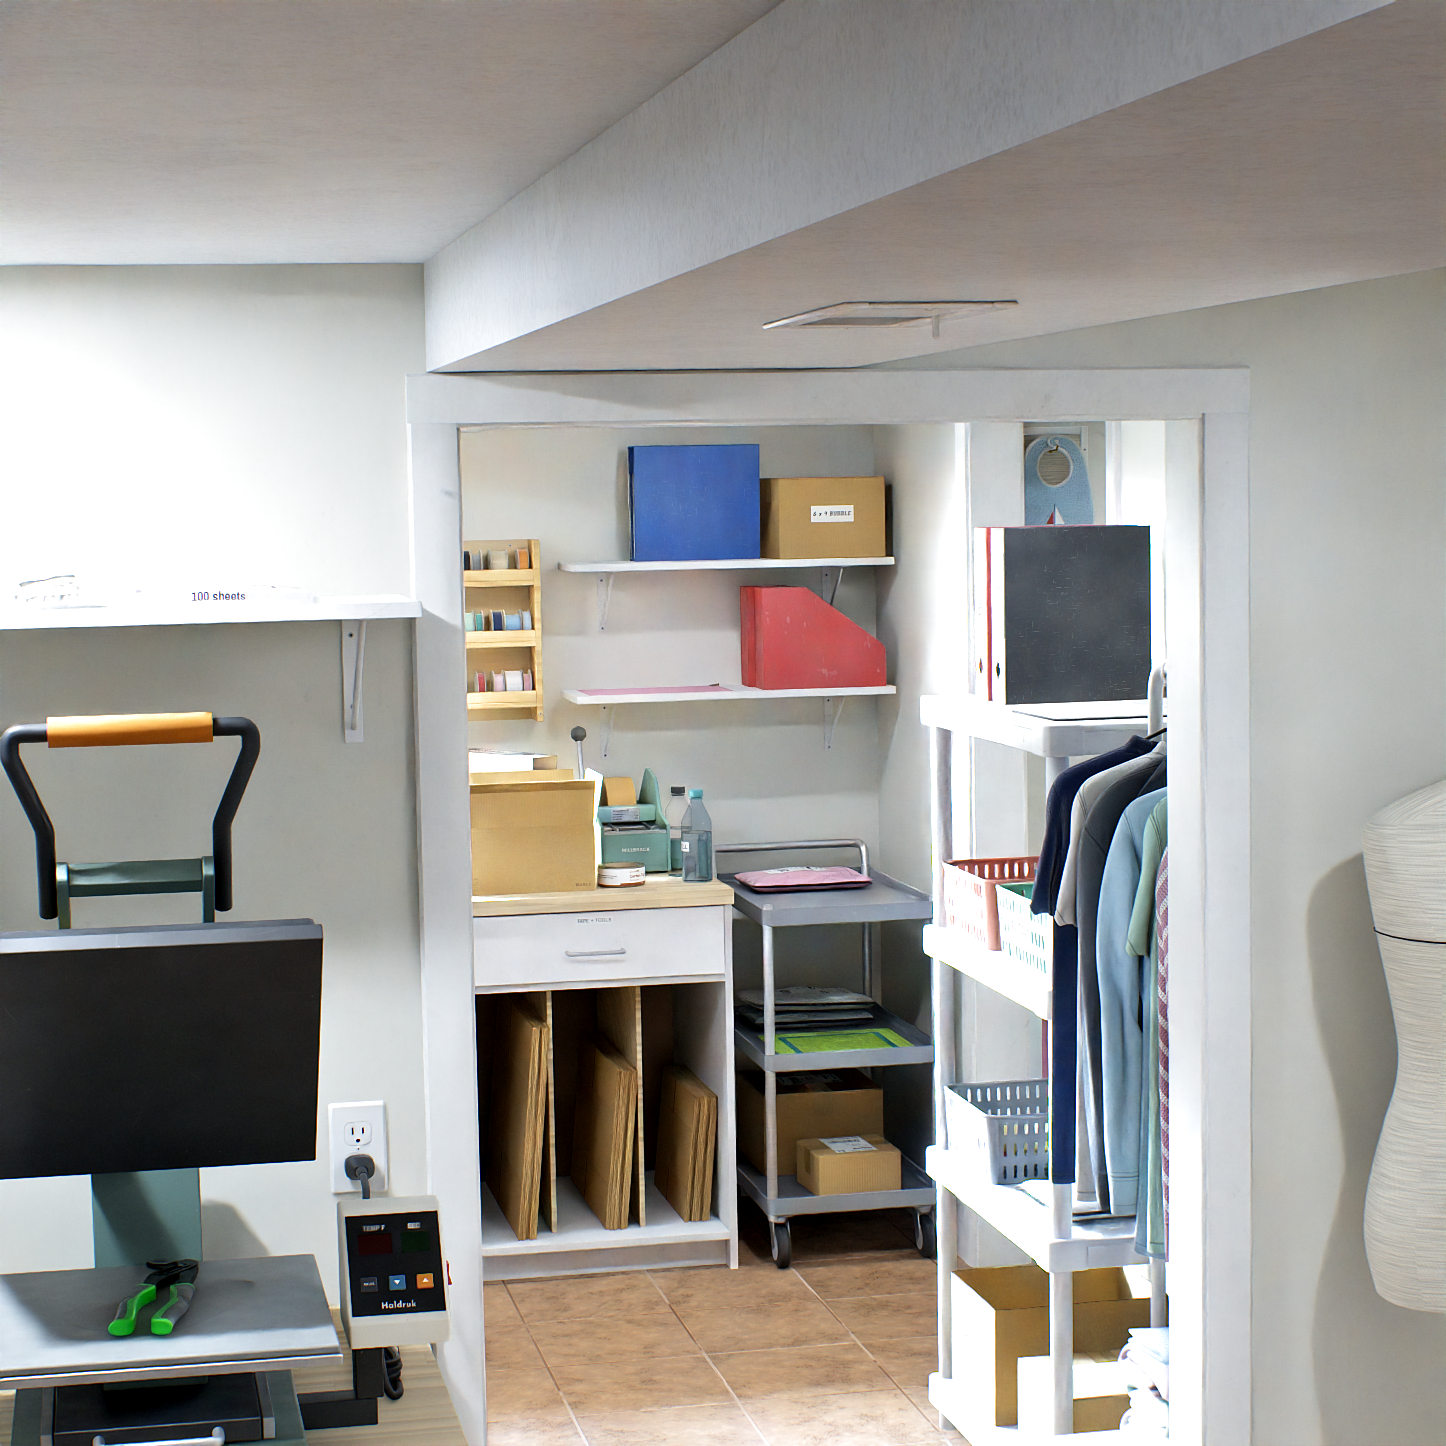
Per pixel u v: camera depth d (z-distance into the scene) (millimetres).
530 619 7240
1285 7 969
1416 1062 3662
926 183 1414
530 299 2682
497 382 3558
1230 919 3808
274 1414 3078
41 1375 2945
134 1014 3084
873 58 1483
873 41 1481
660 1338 6293
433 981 3596
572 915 6682
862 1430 5652
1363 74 1050
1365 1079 3883
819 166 1601
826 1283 6704
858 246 1785
